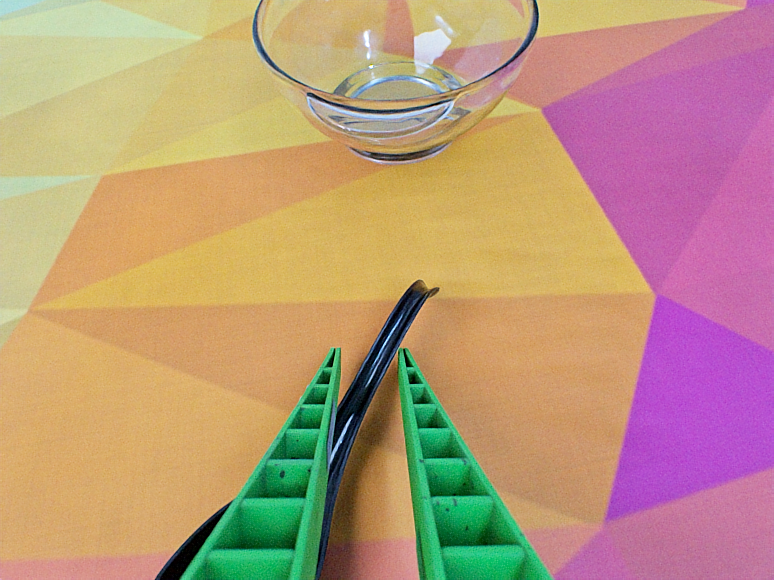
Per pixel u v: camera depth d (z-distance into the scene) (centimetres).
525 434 17.9
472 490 10.9
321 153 25.7
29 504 17.5
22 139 27.7
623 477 17.0
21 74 30.9
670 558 15.7
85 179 25.7
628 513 16.4
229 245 23.0
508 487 17.0
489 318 20.4
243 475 17.7
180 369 19.9
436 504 9.6
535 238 22.3
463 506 9.6
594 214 22.8
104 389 19.7
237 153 26.1
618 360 19.2
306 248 22.7
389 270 21.8
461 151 25.3
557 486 17.0
